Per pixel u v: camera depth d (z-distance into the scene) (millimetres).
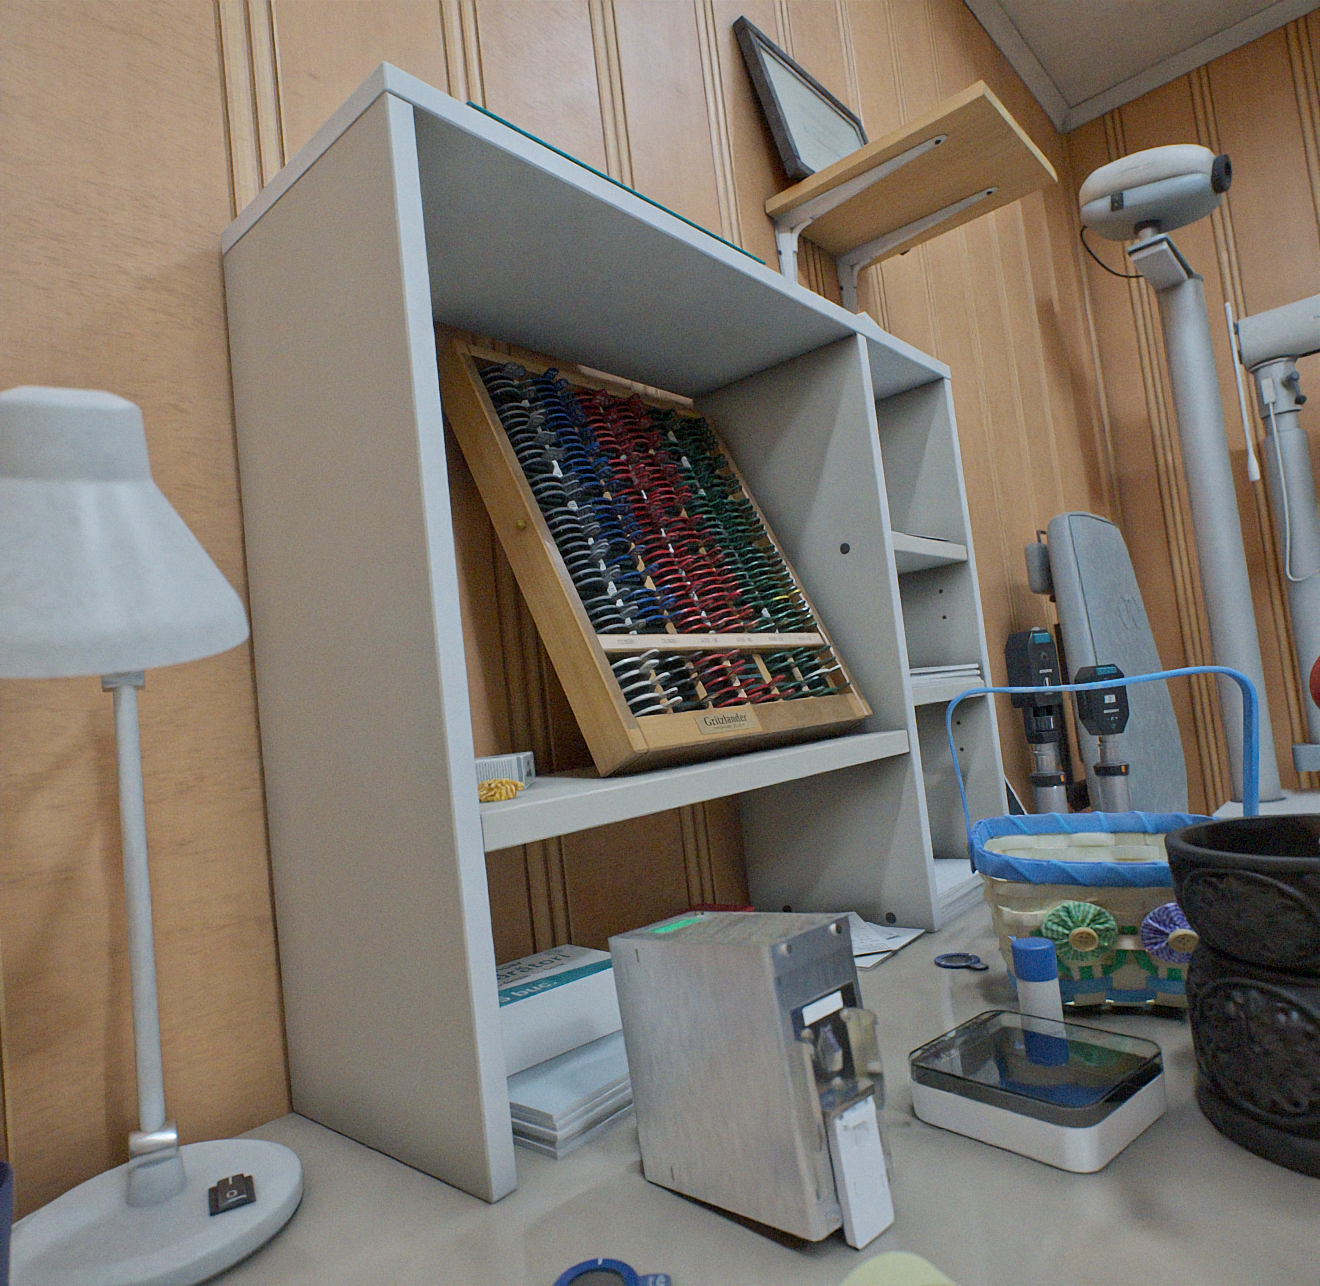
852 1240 381
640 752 620
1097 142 2552
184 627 300
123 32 613
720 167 1171
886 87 1640
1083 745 1465
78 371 565
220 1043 577
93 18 599
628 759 624
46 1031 508
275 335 582
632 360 904
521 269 699
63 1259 406
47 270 559
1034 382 2093
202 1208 437
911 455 1084
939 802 1071
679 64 1130
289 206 566
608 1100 526
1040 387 2125
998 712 1658
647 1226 417
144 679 512
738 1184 407
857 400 894
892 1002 679
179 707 585
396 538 492
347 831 536
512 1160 463
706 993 418
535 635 827
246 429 614
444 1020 473
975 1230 386
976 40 2099
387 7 788
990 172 1197
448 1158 475
